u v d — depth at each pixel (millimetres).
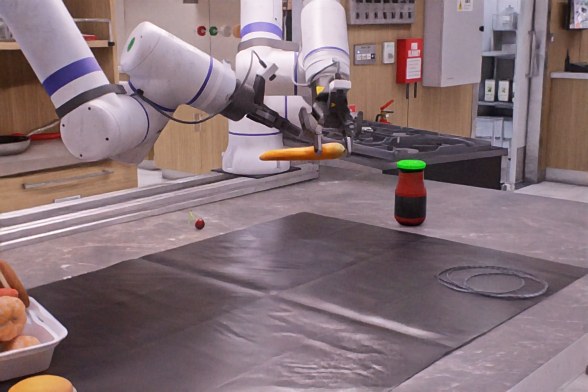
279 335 1275
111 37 3086
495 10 11546
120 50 8147
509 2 11435
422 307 1395
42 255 1717
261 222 1982
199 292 1476
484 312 1372
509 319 1343
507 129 10338
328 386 1099
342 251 1731
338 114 1697
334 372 1142
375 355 1199
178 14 7508
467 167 3011
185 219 2016
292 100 2315
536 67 6802
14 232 1764
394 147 2945
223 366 1162
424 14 5329
